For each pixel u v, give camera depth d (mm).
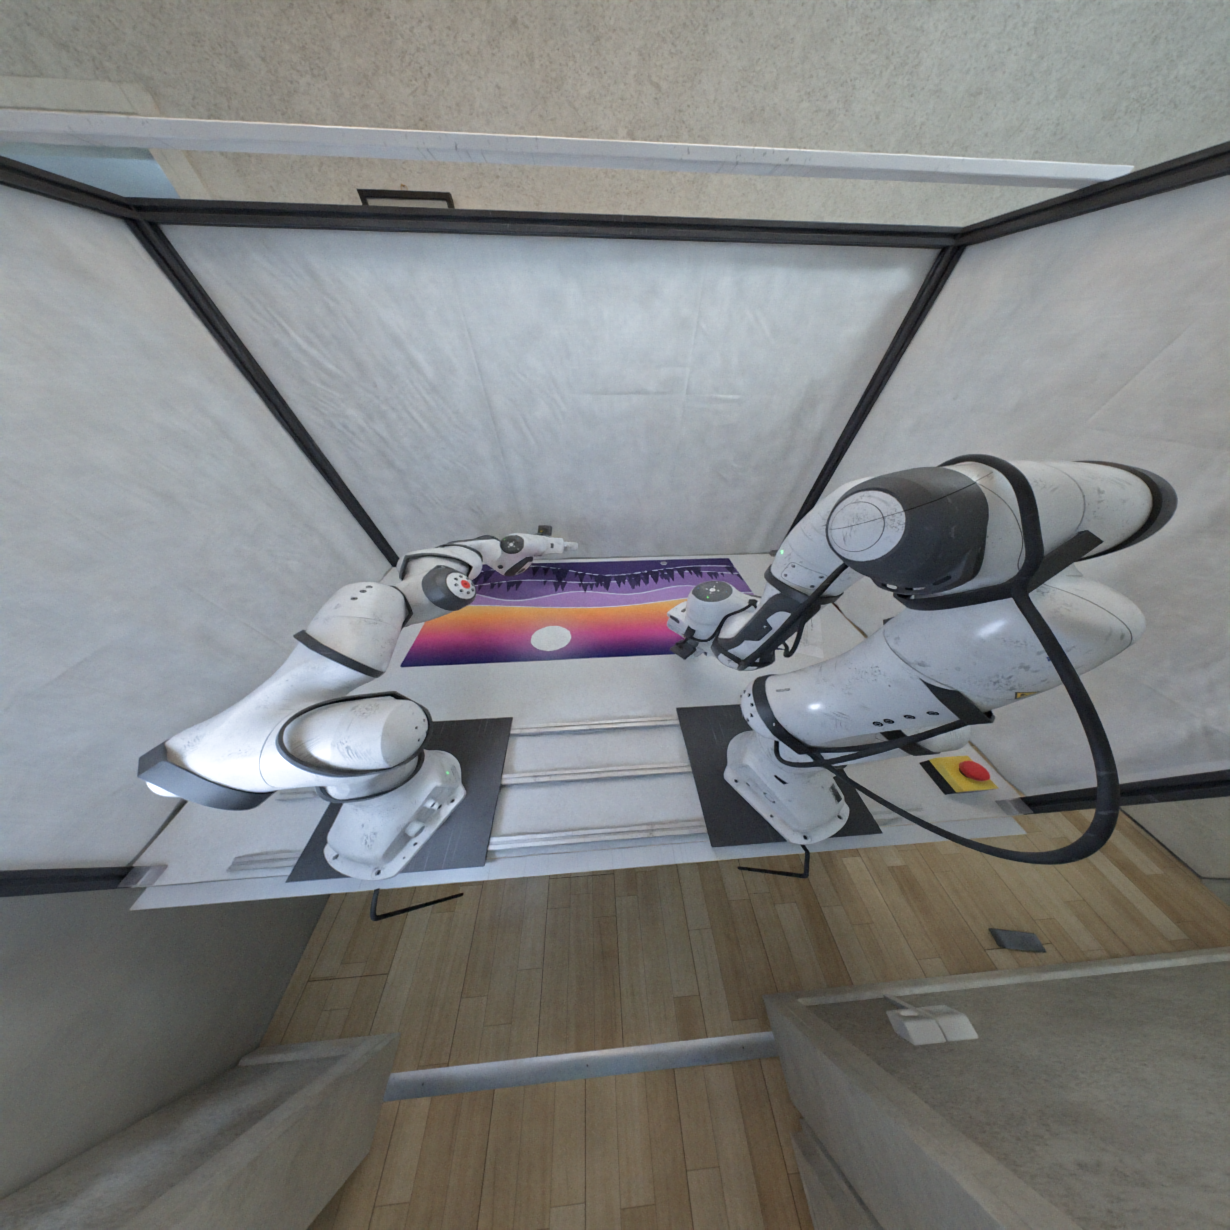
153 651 579
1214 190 407
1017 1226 327
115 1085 564
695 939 940
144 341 593
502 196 834
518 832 574
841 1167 574
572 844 561
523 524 1178
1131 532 224
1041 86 756
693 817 595
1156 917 985
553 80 713
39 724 458
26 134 390
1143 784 464
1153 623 469
